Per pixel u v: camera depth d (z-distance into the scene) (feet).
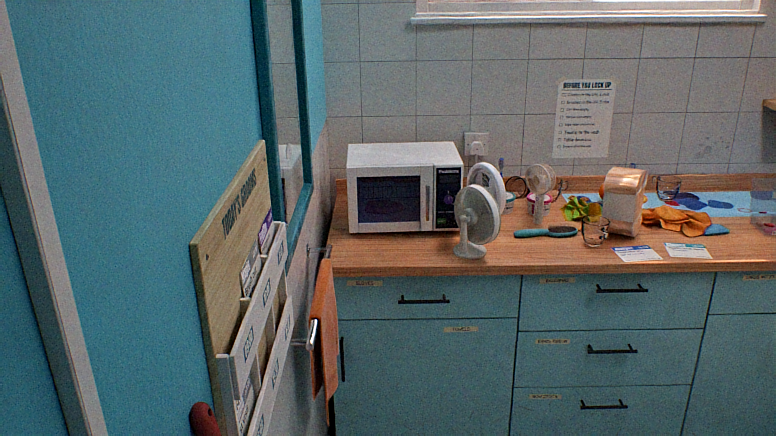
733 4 7.163
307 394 5.579
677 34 7.174
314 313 4.631
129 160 1.854
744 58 7.272
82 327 1.554
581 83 7.395
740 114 7.533
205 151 2.621
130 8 1.868
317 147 6.608
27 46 1.328
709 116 7.545
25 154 1.225
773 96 7.444
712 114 7.535
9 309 1.254
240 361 2.687
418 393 6.823
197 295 2.465
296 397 4.952
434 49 7.260
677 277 6.254
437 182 6.503
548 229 6.705
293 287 4.891
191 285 2.413
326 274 5.202
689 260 6.095
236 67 3.166
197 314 2.482
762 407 6.889
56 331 1.358
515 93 7.453
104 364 1.670
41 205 1.281
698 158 7.753
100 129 1.668
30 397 1.320
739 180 7.796
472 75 7.374
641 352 6.605
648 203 7.448
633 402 6.862
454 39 7.215
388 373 6.722
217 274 2.636
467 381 6.758
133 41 1.890
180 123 2.311
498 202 6.598
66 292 1.375
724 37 7.182
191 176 2.433
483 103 7.503
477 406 6.889
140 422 1.900
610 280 6.270
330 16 7.122
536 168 6.726
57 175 1.447
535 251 6.339
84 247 1.572
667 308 6.394
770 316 6.429
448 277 6.264
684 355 6.619
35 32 1.359
